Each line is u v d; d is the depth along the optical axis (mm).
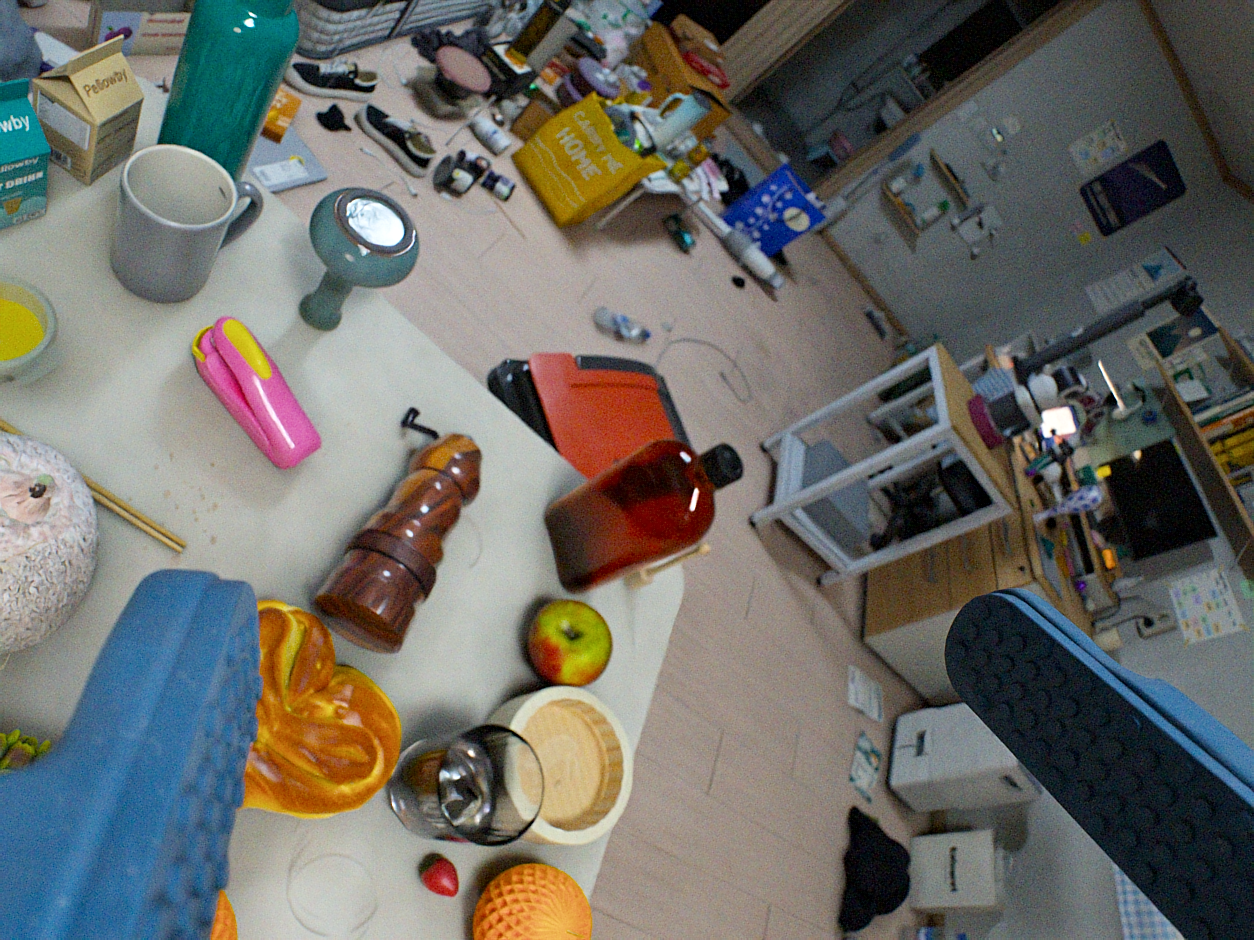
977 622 101
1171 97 2986
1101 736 78
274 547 437
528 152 2054
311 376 514
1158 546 2105
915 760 2042
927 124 3491
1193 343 2680
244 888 331
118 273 414
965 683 101
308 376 512
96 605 340
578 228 2203
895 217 3940
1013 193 3611
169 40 1266
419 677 475
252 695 59
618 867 1284
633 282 2296
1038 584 1922
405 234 479
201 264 428
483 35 2148
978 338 4087
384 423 548
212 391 447
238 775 52
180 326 446
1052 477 2346
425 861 413
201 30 353
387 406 557
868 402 3427
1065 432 2599
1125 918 1198
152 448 400
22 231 381
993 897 1738
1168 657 1943
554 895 397
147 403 408
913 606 2235
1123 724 75
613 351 2043
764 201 2916
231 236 475
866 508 2257
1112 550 2191
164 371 425
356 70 1608
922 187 3763
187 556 391
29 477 267
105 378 392
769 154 3920
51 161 412
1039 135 3348
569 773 513
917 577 2316
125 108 405
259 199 456
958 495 2500
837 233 4125
